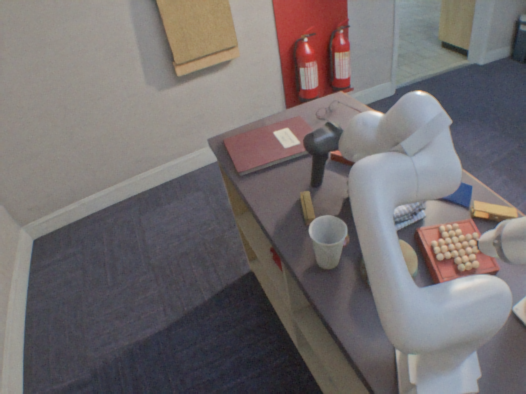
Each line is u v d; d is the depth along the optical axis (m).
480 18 3.094
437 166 0.400
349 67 2.430
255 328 1.534
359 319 0.605
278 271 1.216
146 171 2.424
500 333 0.513
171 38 1.829
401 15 5.383
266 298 1.652
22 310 1.732
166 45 1.934
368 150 0.565
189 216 2.199
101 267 1.965
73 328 1.641
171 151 2.421
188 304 1.688
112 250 2.065
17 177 1.955
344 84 2.507
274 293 1.558
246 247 1.636
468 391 0.398
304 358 1.291
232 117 2.478
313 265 0.720
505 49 3.451
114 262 1.983
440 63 3.525
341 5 2.243
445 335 0.309
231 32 1.962
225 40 1.977
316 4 2.162
